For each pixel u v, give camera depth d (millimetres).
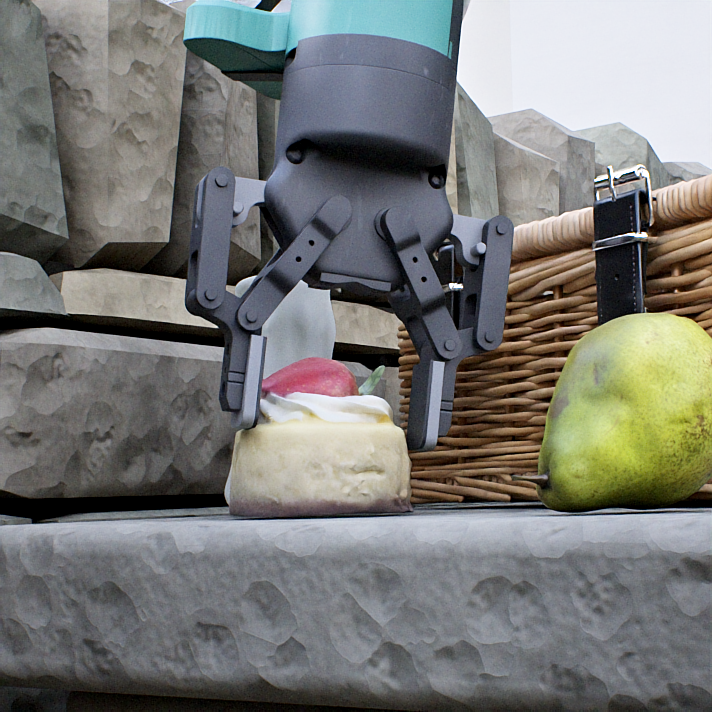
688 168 1495
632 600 525
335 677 586
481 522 566
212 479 898
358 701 584
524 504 1012
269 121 996
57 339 798
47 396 791
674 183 1484
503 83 1921
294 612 596
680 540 519
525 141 1294
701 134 1786
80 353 808
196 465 885
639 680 523
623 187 1354
